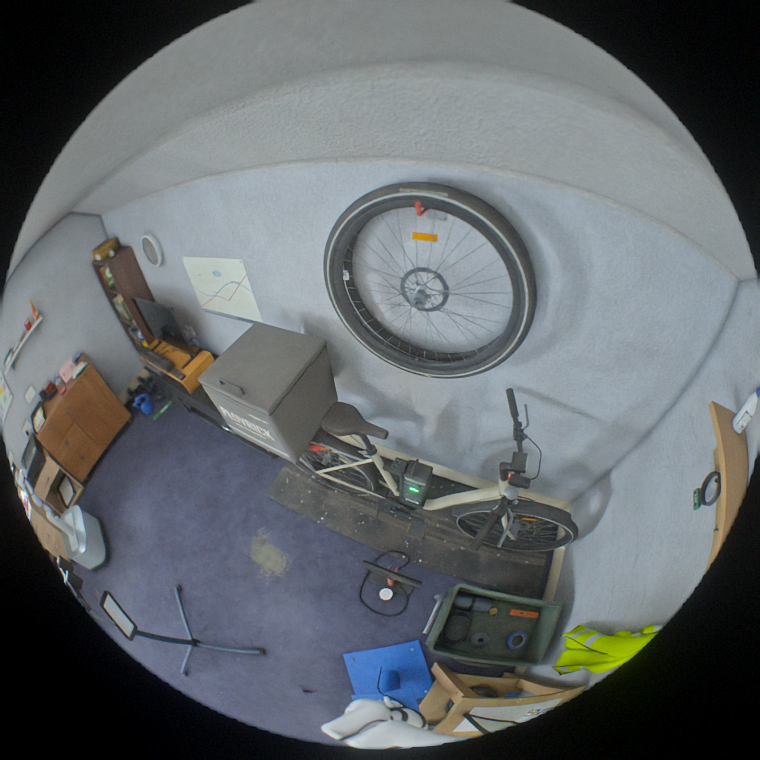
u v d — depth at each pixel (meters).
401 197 0.689
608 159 0.406
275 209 1.031
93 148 0.224
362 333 1.097
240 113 0.533
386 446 1.954
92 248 1.626
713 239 0.361
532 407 1.192
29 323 1.058
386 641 1.173
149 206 1.282
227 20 0.065
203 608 1.209
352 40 0.204
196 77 0.196
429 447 1.745
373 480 1.468
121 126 0.225
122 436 2.107
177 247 1.435
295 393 1.072
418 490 1.270
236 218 1.131
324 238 1.047
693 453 0.599
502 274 0.873
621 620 0.504
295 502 1.806
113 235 1.683
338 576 1.469
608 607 0.650
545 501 1.653
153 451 2.029
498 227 0.640
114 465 1.878
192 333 2.048
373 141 0.666
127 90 0.099
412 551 1.572
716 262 0.432
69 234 1.309
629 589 0.599
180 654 0.869
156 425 2.222
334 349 1.473
